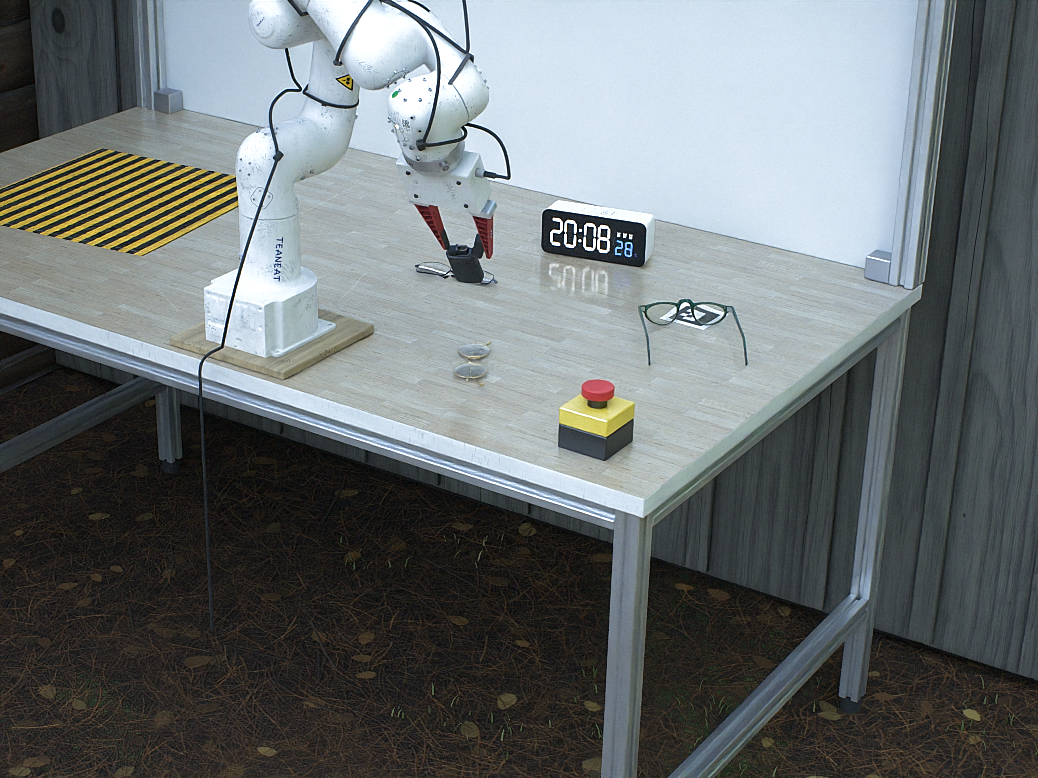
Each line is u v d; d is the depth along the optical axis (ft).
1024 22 9.621
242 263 8.252
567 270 9.741
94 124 11.705
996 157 9.922
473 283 9.554
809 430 11.097
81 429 12.133
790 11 9.606
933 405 10.620
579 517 7.836
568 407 7.898
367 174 10.989
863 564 10.327
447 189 8.139
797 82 9.717
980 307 10.273
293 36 8.112
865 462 10.079
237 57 11.643
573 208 9.872
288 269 8.643
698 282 9.641
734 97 9.937
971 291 10.223
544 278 9.636
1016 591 10.735
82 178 10.805
